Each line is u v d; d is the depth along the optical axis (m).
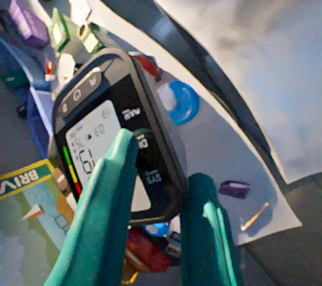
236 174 0.271
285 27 0.157
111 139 0.090
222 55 0.213
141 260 0.363
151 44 0.271
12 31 0.550
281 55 0.167
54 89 0.493
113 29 0.298
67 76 0.418
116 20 0.285
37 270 0.235
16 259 0.228
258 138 0.444
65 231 0.315
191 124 0.286
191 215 0.081
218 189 0.297
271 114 0.204
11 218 0.250
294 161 0.200
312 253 0.909
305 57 0.157
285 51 0.163
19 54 0.446
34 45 0.452
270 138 0.215
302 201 0.841
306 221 0.862
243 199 0.260
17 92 0.516
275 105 0.196
